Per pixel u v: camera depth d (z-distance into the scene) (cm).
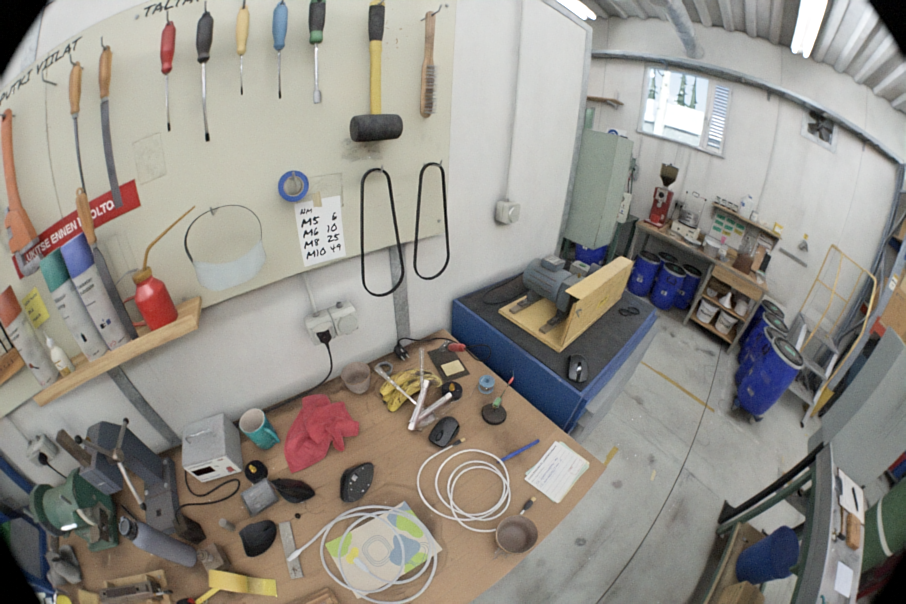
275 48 29.8
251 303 59.0
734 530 75.6
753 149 170.3
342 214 60.2
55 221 14.1
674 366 211.7
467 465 65.3
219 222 42.6
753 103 144.5
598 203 115.1
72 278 17.9
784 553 36.5
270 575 35.1
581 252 329.8
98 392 32.2
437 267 94.0
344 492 53.2
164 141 27.3
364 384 77.9
